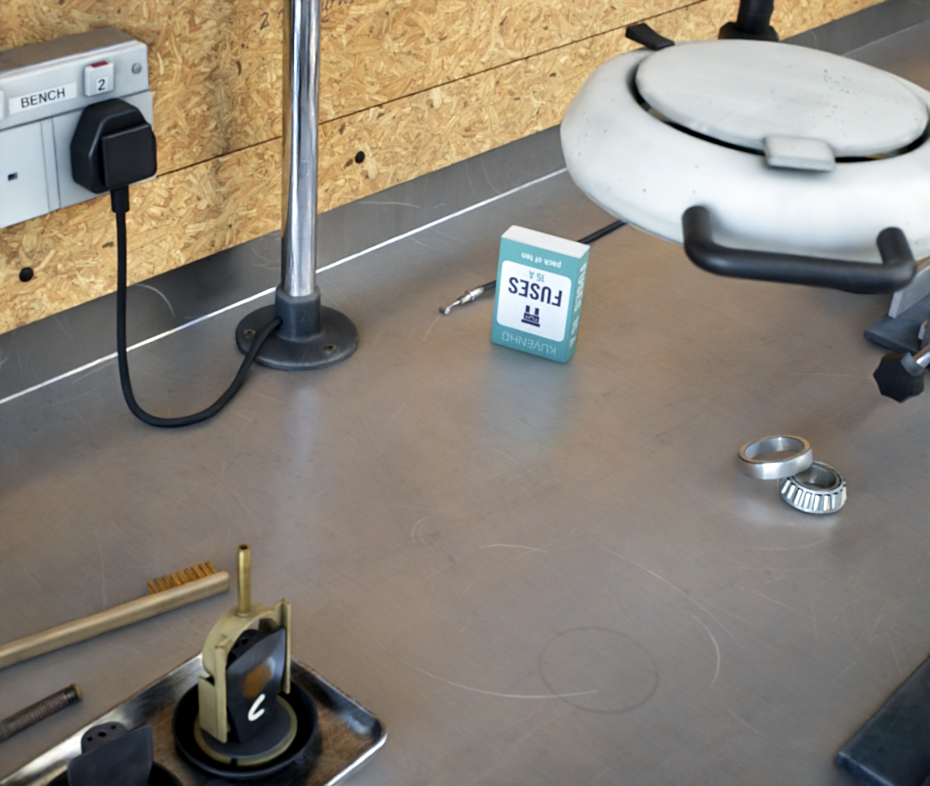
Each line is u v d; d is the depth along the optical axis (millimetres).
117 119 816
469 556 848
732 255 545
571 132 644
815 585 851
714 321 1108
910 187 588
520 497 900
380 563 836
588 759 722
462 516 880
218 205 991
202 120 947
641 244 1209
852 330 1114
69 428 924
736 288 1157
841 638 814
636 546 869
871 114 618
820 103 623
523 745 727
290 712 718
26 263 890
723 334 1093
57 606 785
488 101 1168
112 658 755
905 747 728
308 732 714
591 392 1009
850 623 825
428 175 1177
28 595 790
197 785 684
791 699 770
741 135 596
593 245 1200
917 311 1125
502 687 760
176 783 671
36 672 742
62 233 900
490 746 724
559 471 927
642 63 660
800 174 582
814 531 895
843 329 1114
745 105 615
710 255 547
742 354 1070
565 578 838
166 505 866
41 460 893
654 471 935
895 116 621
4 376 935
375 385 995
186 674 735
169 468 897
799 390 1034
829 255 584
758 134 596
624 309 1113
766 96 625
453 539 860
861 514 914
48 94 802
